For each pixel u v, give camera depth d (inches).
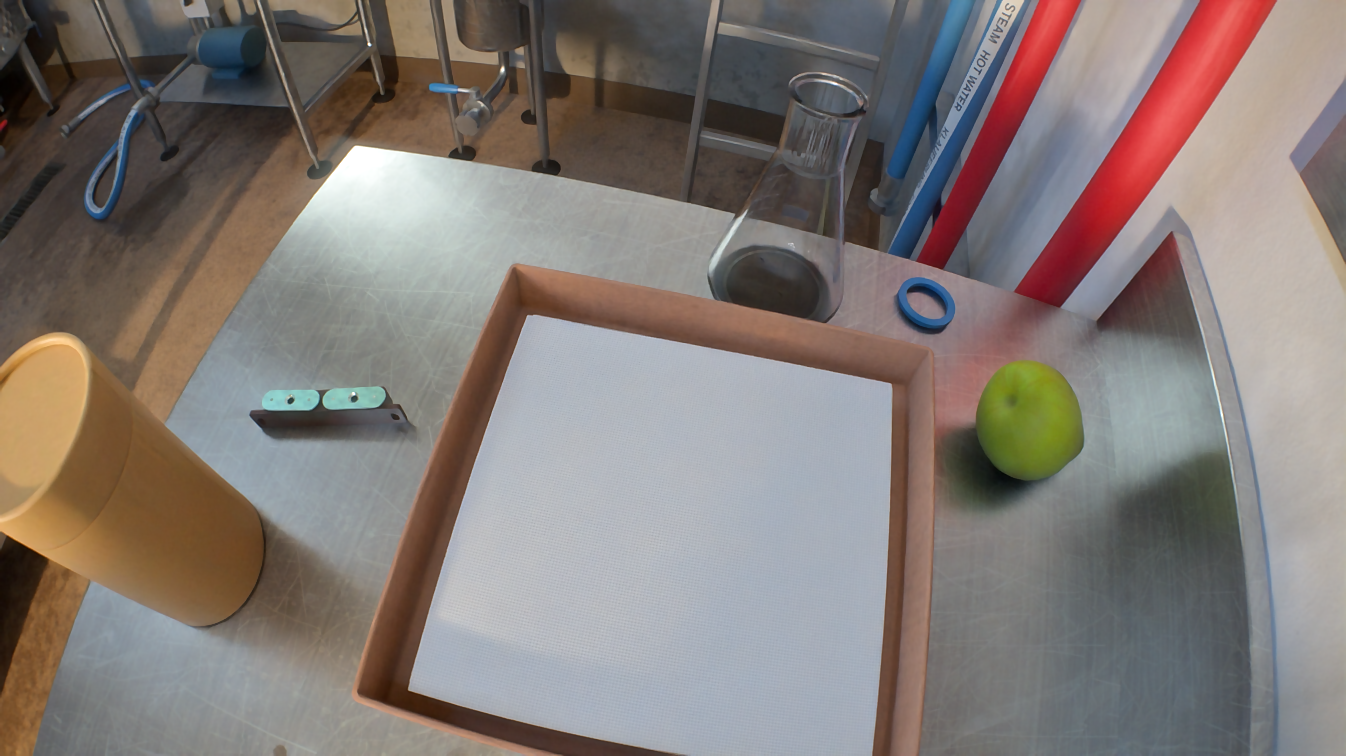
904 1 42.62
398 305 14.81
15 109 74.13
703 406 12.99
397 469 12.76
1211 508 10.40
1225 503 10.01
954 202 28.16
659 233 16.62
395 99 72.71
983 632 12.13
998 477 13.96
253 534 11.12
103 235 58.78
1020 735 11.06
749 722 10.07
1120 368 15.10
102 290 54.75
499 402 12.62
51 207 60.92
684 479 12.18
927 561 11.21
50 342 6.90
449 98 60.23
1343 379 8.17
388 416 12.99
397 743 10.10
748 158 70.94
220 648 10.37
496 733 10.35
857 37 59.04
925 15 54.83
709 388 13.21
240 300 14.50
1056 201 23.07
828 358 14.49
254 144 67.54
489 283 15.35
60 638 36.79
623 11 62.24
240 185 63.71
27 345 6.74
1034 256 24.53
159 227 59.82
